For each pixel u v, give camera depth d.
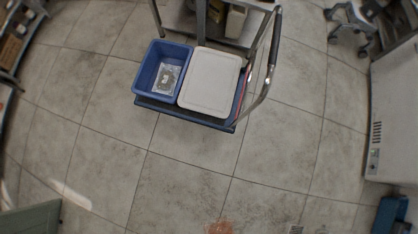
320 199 1.237
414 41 0.729
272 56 0.510
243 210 1.234
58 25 1.540
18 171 1.258
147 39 1.473
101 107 1.368
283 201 1.242
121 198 1.246
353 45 1.494
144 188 1.262
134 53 1.450
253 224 1.214
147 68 1.145
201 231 1.207
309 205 1.231
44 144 1.311
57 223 1.165
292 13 1.539
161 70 1.250
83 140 1.321
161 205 1.241
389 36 1.277
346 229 1.176
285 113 1.360
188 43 1.463
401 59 0.916
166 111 1.206
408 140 0.787
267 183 1.268
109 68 1.428
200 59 1.081
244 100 0.881
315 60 1.446
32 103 1.382
